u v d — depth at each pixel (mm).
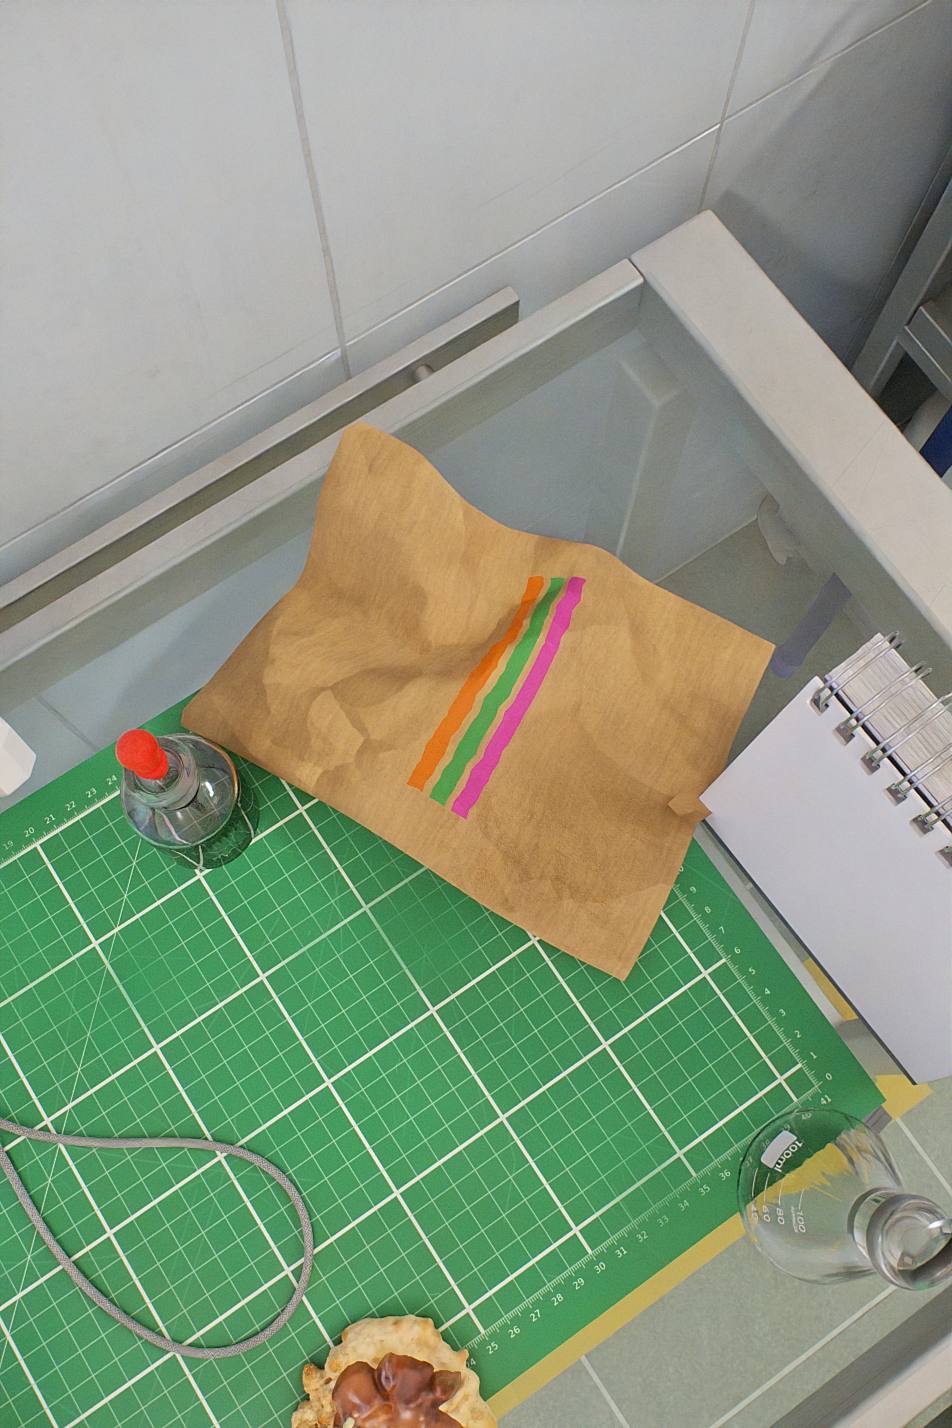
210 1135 508
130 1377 484
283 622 558
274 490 589
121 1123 510
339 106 525
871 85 783
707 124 707
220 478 608
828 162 837
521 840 519
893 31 743
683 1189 502
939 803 400
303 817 543
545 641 533
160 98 466
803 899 507
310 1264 492
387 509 543
